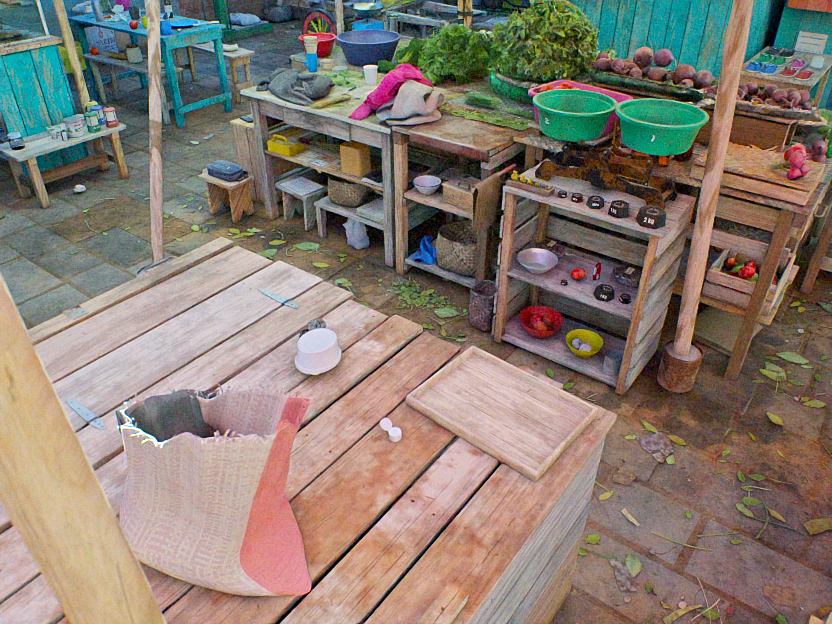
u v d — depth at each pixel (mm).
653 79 3058
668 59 2948
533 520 1281
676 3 4654
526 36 3124
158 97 3042
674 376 2677
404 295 3318
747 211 2567
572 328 3021
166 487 1047
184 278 2019
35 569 1187
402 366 1670
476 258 3116
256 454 860
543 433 1465
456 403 1545
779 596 1956
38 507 334
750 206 2551
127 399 1572
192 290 1963
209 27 5247
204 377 1634
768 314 2646
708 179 2283
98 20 5443
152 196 3144
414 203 3638
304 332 1755
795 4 4974
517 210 2736
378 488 1346
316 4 6891
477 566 1197
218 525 1043
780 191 2320
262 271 2053
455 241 3457
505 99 3380
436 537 1270
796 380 2772
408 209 3614
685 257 3016
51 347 1733
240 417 1127
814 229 3715
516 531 1260
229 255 2136
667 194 2423
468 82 3663
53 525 342
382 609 1128
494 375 1629
